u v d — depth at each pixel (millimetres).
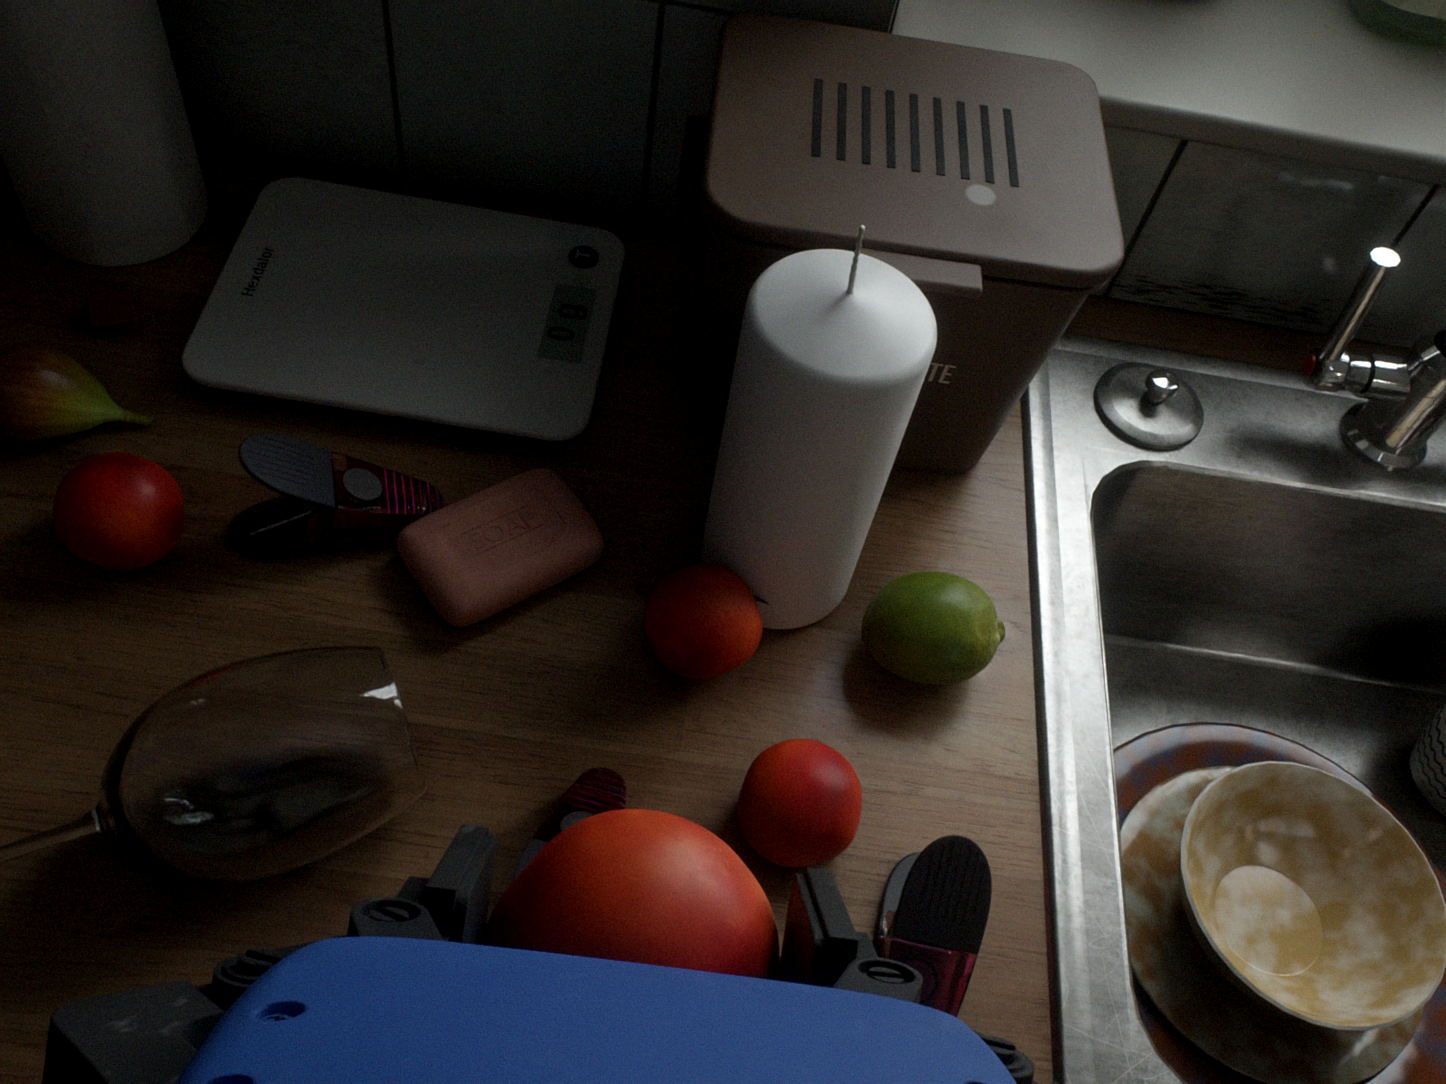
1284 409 791
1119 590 845
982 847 595
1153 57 730
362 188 765
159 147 687
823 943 212
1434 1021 738
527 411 684
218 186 774
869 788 604
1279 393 798
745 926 231
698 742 605
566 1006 151
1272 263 792
